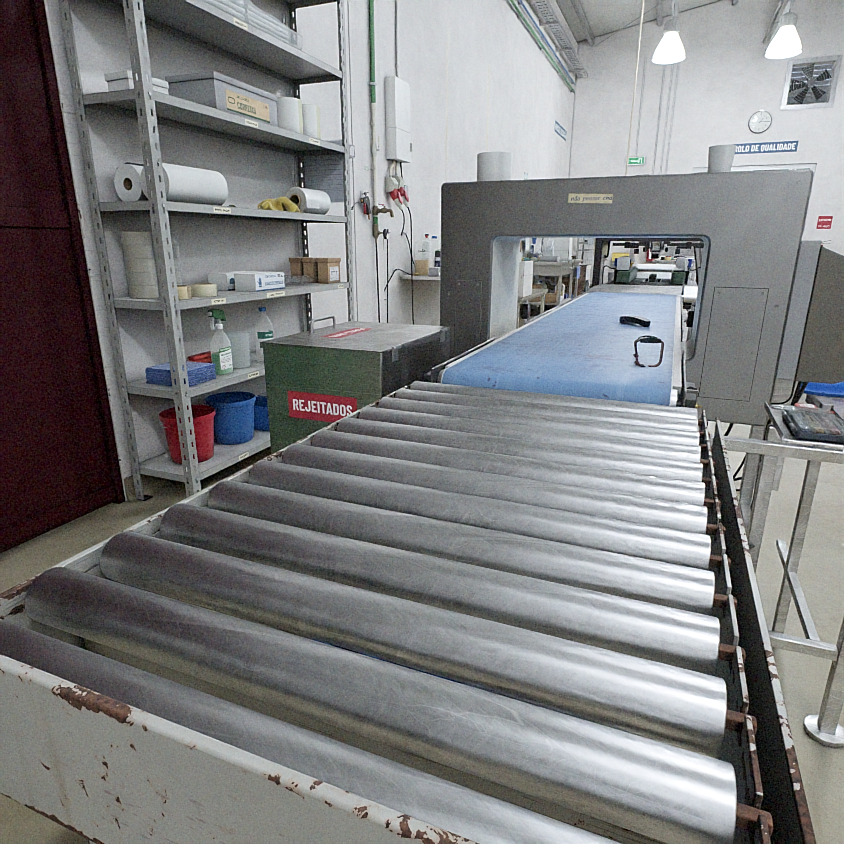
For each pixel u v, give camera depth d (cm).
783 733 38.2
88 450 225.0
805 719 130.4
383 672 40.1
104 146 213.8
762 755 43.4
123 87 200.6
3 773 36.2
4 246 188.3
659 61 799.3
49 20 190.8
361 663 41.0
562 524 62.8
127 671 40.3
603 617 47.3
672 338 181.7
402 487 70.7
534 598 49.5
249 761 26.8
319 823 25.6
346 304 386.0
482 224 174.8
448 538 59.8
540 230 168.9
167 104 210.1
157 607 47.2
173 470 234.4
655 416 100.5
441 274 183.9
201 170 220.0
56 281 205.5
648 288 394.7
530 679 41.9
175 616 46.2
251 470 77.6
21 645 42.7
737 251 151.7
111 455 232.7
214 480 263.3
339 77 294.8
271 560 58.8
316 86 327.7
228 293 245.9
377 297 423.6
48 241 201.3
